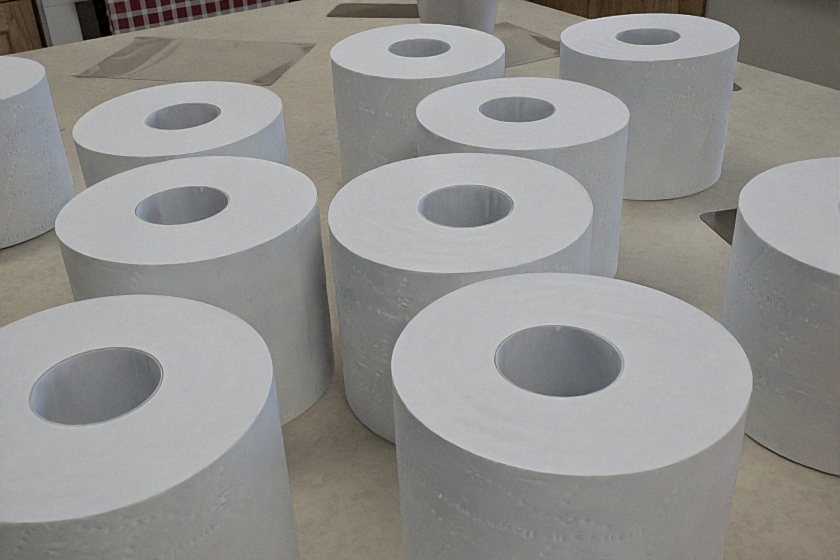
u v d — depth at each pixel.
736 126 0.753
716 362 0.311
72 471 0.279
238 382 0.314
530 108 0.548
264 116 0.533
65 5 2.104
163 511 0.274
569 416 0.289
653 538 0.282
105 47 1.031
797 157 0.695
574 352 0.338
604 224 0.518
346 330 0.427
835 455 0.397
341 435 0.439
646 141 0.620
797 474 0.404
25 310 0.550
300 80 0.903
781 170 0.440
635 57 0.601
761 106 0.789
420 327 0.338
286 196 0.440
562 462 0.270
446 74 0.593
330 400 0.462
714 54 0.598
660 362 0.312
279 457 0.325
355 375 0.434
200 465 0.279
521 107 0.550
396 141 0.612
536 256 0.381
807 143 0.717
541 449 0.276
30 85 0.607
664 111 0.609
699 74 0.600
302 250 0.422
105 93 0.893
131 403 0.346
